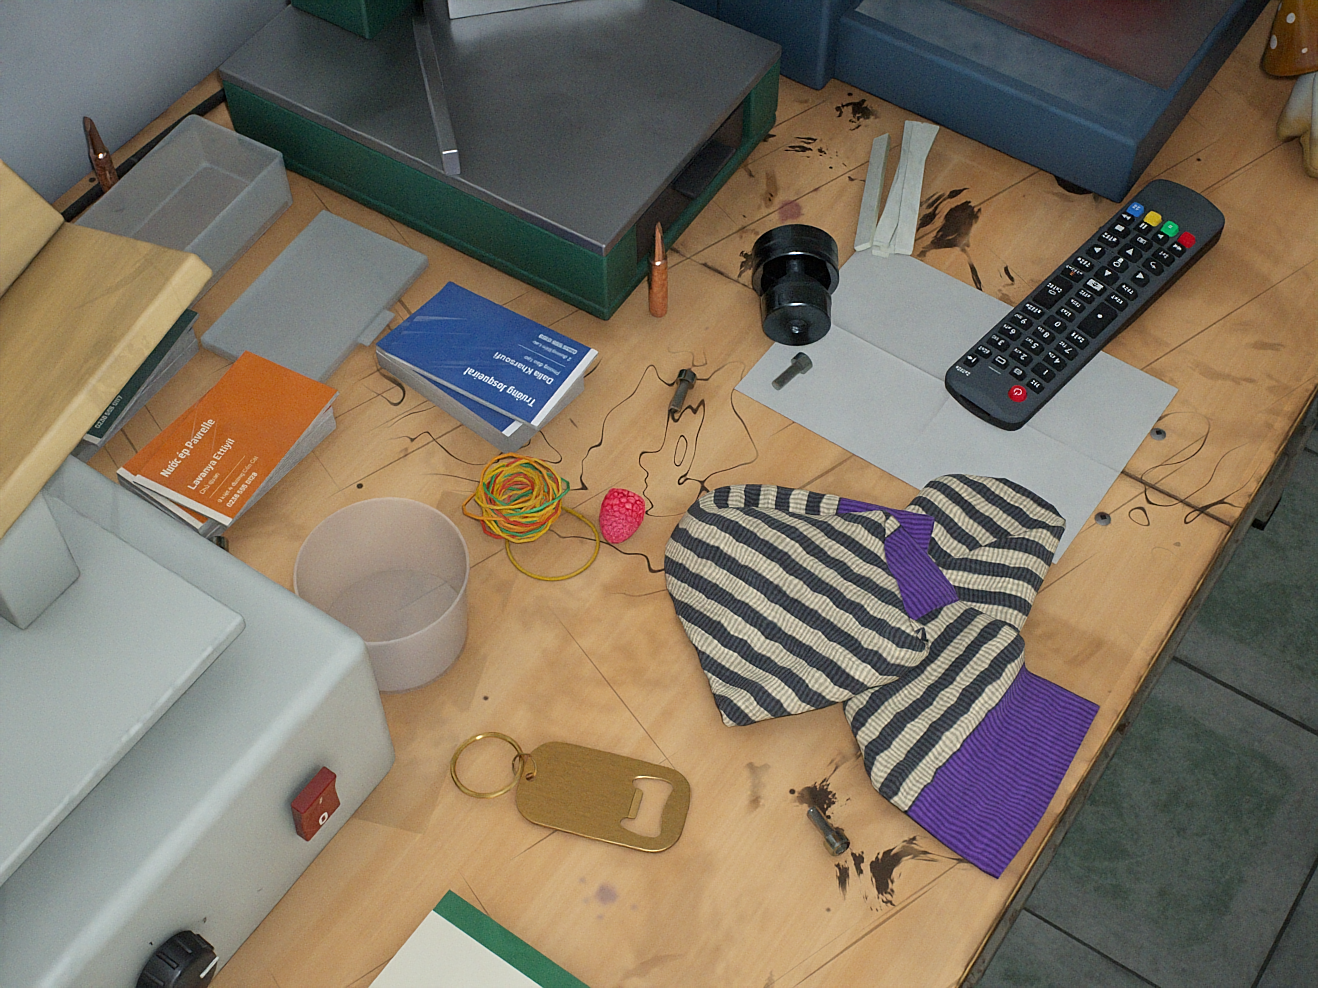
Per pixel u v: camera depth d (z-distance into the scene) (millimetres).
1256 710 1671
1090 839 1597
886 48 972
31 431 517
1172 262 919
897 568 809
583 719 787
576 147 905
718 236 954
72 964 607
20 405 530
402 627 815
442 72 937
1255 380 896
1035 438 875
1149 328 916
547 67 939
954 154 989
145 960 645
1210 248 941
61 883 621
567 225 874
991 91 950
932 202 968
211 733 654
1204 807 1615
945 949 726
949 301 926
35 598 644
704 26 958
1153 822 1606
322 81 934
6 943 608
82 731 625
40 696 633
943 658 790
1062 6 980
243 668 670
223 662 672
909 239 928
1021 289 931
